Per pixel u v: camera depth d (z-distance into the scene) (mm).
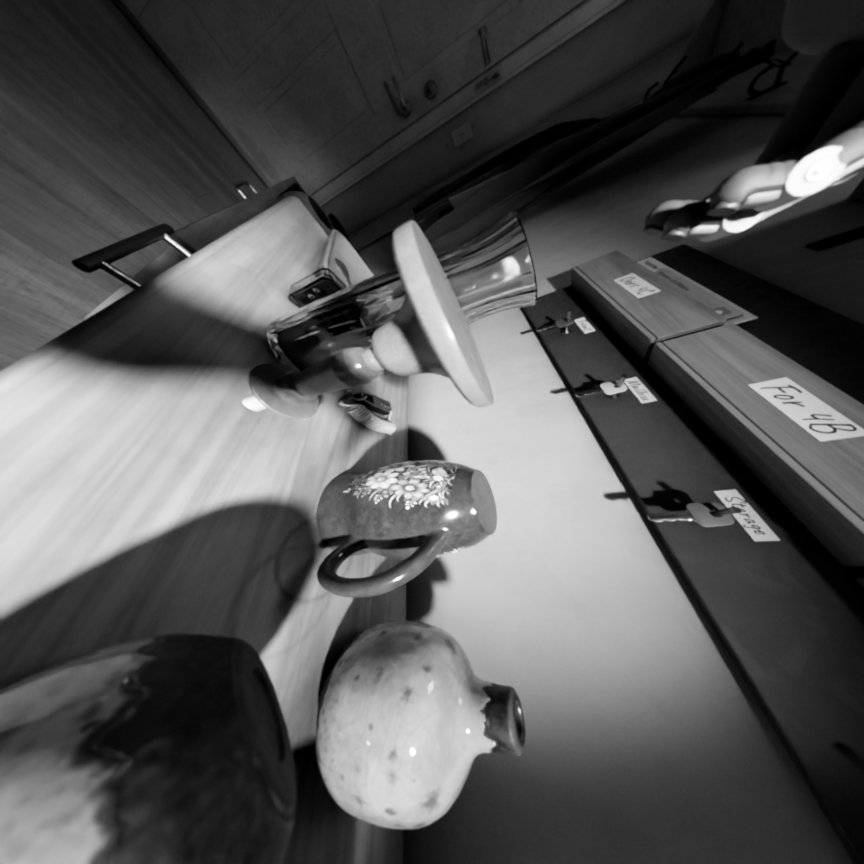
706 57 792
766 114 540
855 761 134
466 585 265
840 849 129
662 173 578
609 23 1165
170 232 254
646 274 347
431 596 273
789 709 150
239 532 148
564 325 381
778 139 90
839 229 323
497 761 190
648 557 221
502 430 357
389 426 313
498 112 1391
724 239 391
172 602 115
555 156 645
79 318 685
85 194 786
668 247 431
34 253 651
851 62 77
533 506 283
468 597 258
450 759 120
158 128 1085
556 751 182
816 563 176
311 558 183
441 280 109
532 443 327
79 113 843
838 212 337
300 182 1626
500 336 479
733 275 335
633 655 193
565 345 384
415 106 1365
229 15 1126
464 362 88
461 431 386
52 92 797
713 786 152
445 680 140
